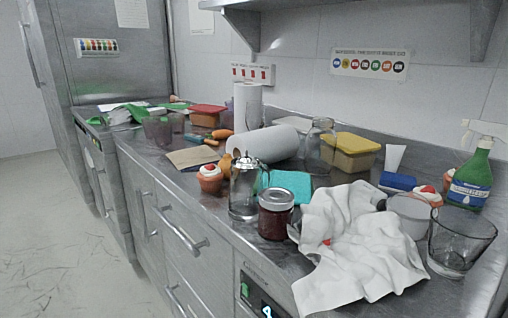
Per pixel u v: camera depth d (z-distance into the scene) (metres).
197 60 1.855
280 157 0.917
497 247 0.568
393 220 0.559
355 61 1.015
